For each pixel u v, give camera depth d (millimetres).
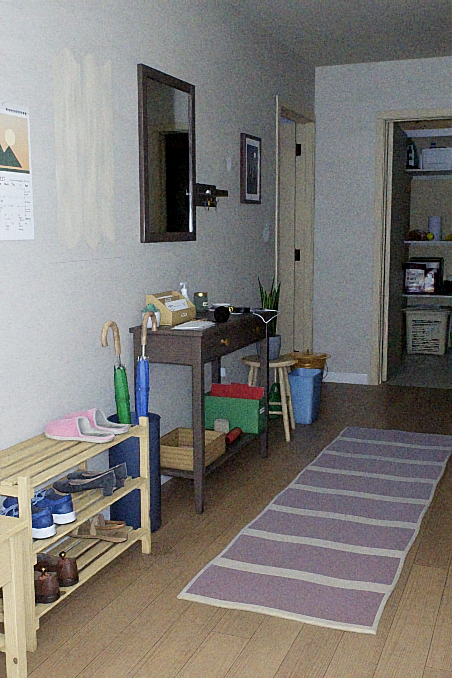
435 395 5629
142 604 2514
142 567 2788
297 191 5976
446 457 4087
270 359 4469
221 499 3484
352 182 5858
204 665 2162
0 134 2449
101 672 2129
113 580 2685
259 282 4452
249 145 4533
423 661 2179
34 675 2116
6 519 2030
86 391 3018
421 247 7872
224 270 4319
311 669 2141
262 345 4020
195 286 3955
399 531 3093
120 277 3224
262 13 4380
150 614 2448
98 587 2633
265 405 4059
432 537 3051
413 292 7381
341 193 5900
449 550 2928
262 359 4030
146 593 2589
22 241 2591
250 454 4175
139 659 2193
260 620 2409
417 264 7320
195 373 3218
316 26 4666
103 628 2364
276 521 3203
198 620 2410
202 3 3860
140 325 3370
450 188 7691
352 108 5784
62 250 2815
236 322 3529
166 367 3682
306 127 5883
